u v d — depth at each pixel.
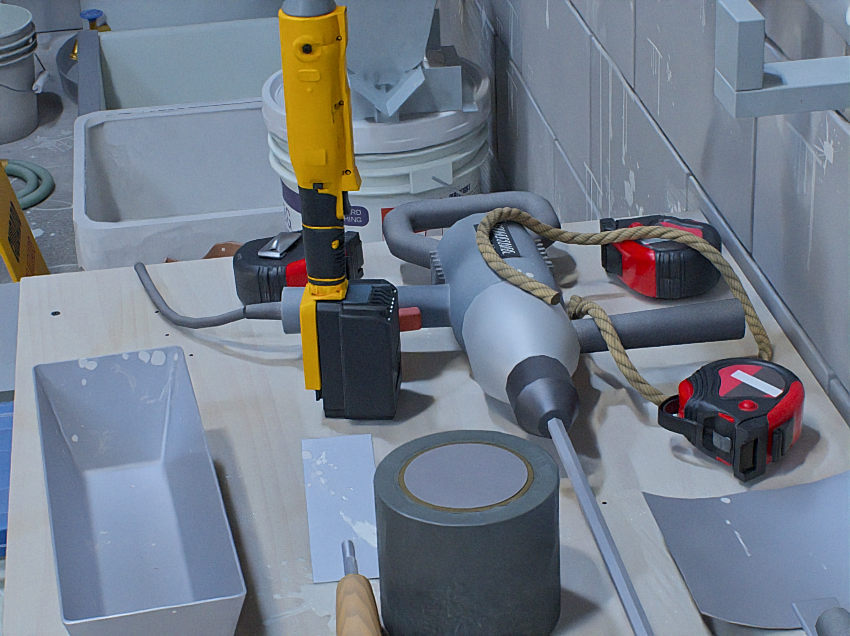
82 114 3.679
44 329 1.710
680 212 1.870
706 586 1.304
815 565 1.344
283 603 1.341
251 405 1.580
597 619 1.311
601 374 1.602
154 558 1.387
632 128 2.129
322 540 1.384
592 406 1.557
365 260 1.806
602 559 1.372
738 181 1.755
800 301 1.617
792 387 1.474
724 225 1.822
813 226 1.565
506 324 1.507
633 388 1.580
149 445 1.496
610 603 1.326
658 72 1.993
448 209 1.780
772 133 1.645
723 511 1.397
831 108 0.836
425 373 1.615
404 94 2.637
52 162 4.168
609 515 1.420
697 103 1.861
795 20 1.556
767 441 1.438
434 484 1.269
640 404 1.557
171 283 1.780
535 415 1.434
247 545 1.404
